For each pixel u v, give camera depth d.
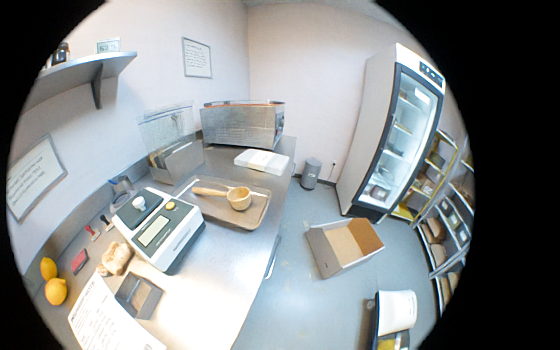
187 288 0.205
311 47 0.775
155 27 0.226
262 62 1.132
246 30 0.828
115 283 0.180
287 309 0.703
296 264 0.985
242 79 1.191
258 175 0.504
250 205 0.379
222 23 0.530
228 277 0.226
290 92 1.278
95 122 0.269
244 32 0.821
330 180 1.770
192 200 0.405
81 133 0.229
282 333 0.563
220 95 0.963
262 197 0.403
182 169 0.495
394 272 0.629
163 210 0.260
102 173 0.364
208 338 0.133
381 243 0.703
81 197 0.285
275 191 0.425
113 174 0.417
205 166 0.583
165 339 0.118
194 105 0.753
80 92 0.153
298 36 0.730
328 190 1.738
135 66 0.299
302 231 1.246
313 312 0.644
